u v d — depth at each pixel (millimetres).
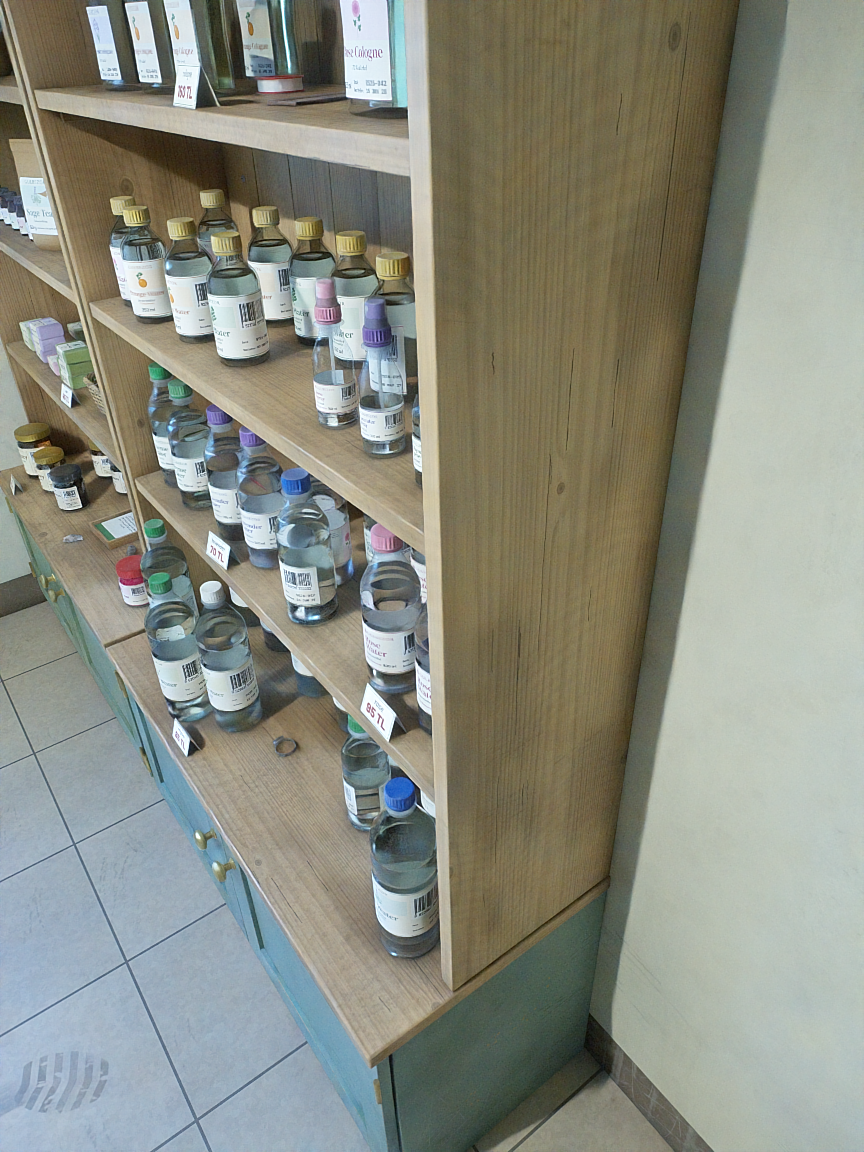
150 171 1215
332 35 931
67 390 1689
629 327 645
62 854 1729
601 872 1087
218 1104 1317
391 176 934
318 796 1236
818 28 534
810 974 857
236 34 1105
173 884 1659
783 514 686
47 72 1089
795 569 695
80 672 2220
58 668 2237
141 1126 1294
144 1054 1385
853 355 591
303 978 1184
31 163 1484
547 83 502
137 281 1104
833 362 605
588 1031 1337
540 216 544
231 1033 1409
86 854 1727
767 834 836
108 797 1854
